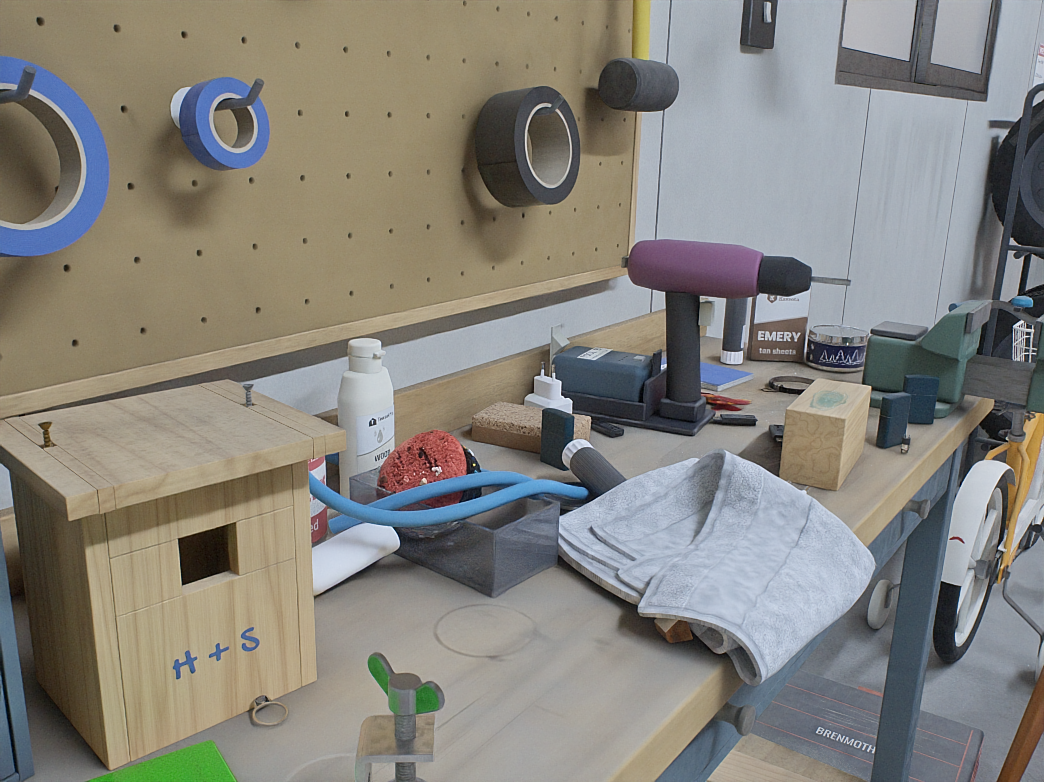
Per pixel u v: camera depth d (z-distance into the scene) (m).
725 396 1.182
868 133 2.039
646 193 1.309
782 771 1.438
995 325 3.075
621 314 1.315
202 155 0.660
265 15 0.731
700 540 0.708
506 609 0.660
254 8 0.722
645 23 1.077
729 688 0.619
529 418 0.983
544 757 0.509
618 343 1.286
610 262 1.218
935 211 2.638
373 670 0.444
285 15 0.746
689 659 0.605
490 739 0.522
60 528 0.477
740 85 1.486
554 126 0.976
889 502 0.890
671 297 1.028
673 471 0.786
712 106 1.422
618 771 0.501
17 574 0.659
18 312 0.620
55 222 0.567
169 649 0.498
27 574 0.538
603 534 0.729
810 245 1.876
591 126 1.124
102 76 0.636
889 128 2.153
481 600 0.672
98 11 0.626
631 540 0.724
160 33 0.664
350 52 0.806
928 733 1.788
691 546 0.698
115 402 0.559
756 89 1.537
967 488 2.033
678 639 0.621
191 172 0.704
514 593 0.683
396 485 0.745
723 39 1.410
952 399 1.118
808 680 1.948
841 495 0.877
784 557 0.677
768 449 0.995
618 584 0.672
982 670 2.153
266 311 0.784
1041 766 1.834
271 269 0.781
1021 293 3.305
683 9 1.298
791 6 1.588
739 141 1.521
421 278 0.931
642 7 1.071
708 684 0.586
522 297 1.072
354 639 0.618
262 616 0.534
